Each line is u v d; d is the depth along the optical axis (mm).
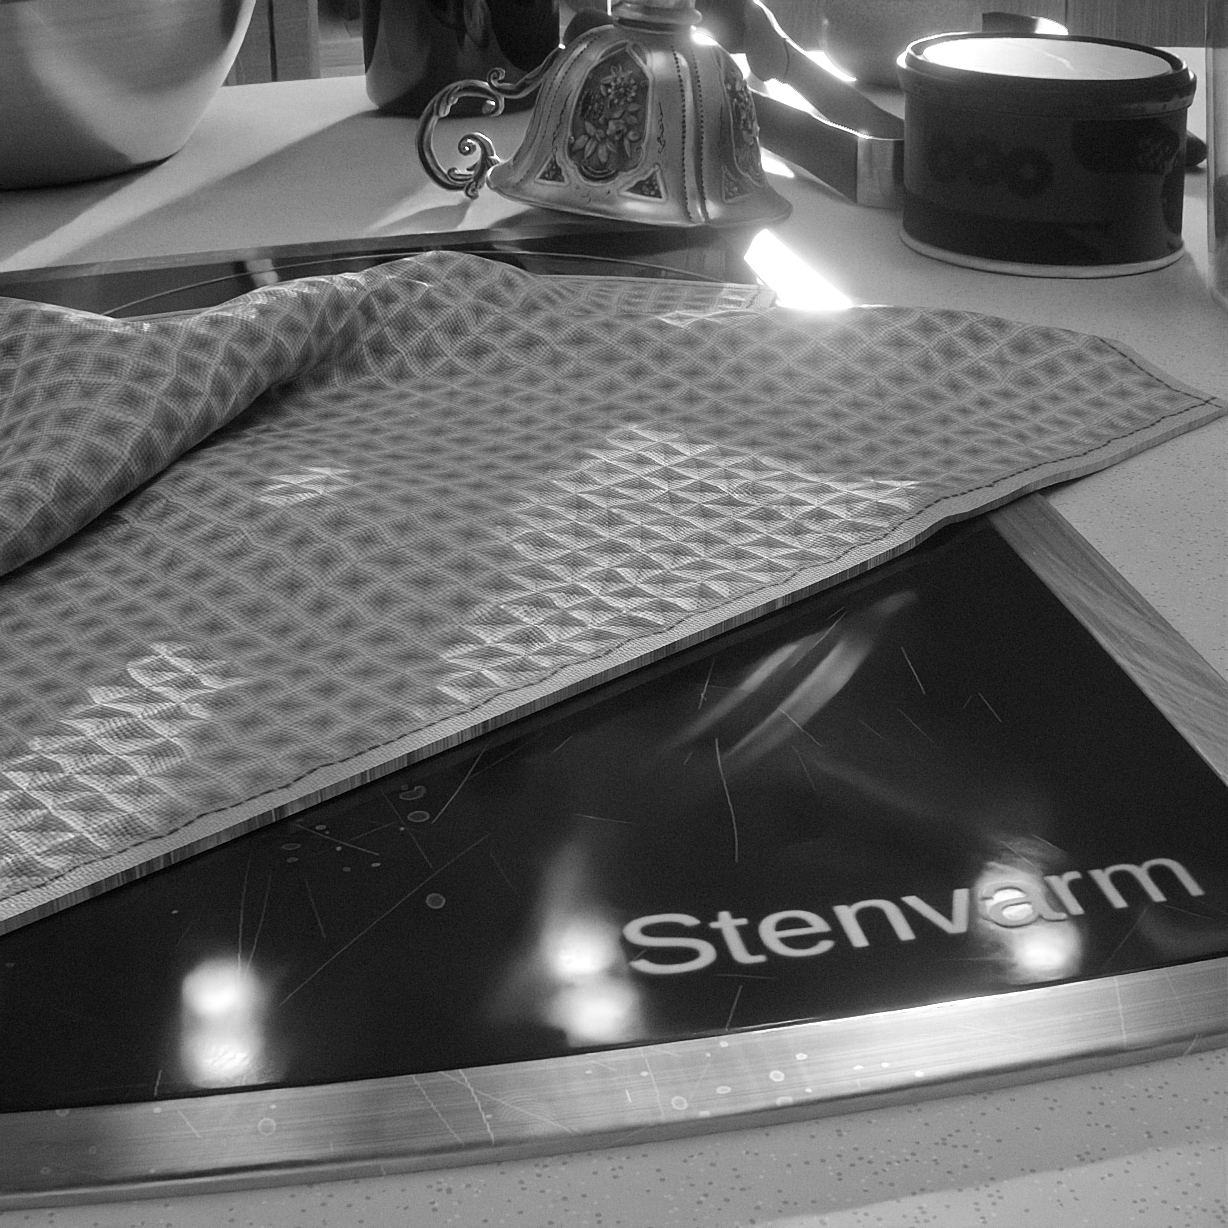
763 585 378
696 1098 249
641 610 370
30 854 297
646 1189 238
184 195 695
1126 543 408
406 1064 256
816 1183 238
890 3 815
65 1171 236
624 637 360
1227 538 409
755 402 458
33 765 322
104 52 676
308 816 312
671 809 312
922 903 286
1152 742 327
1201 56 933
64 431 398
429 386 469
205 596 376
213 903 290
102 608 375
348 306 464
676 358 473
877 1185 237
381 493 401
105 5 665
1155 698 341
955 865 296
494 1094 250
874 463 433
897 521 403
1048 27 929
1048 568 390
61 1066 255
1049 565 391
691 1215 234
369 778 320
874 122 704
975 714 337
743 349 475
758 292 549
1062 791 314
